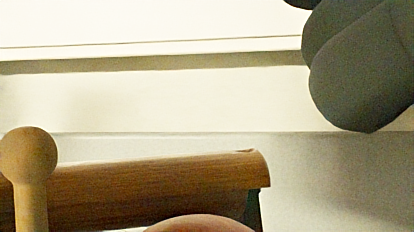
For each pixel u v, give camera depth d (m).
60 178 0.369
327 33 0.148
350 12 0.145
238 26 0.547
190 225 0.322
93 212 0.370
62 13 0.593
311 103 0.565
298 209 0.553
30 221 0.201
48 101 0.638
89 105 0.626
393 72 0.118
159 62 0.603
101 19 0.583
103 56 0.589
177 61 0.598
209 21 0.554
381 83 0.119
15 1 0.606
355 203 0.539
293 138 0.550
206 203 0.385
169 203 0.380
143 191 0.376
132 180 0.376
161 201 0.378
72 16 0.591
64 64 0.631
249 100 0.581
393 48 0.117
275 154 0.555
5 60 0.618
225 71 0.585
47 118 0.640
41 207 0.201
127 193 0.374
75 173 0.372
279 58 0.571
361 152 0.535
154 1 0.567
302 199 0.551
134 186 0.375
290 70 0.569
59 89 0.634
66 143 0.612
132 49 0.579
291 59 0.568
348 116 0.124
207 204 0.386
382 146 0.530
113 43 0.584
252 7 0.543
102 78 0.620
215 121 0.591
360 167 0.536
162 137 0.584
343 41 0.123
